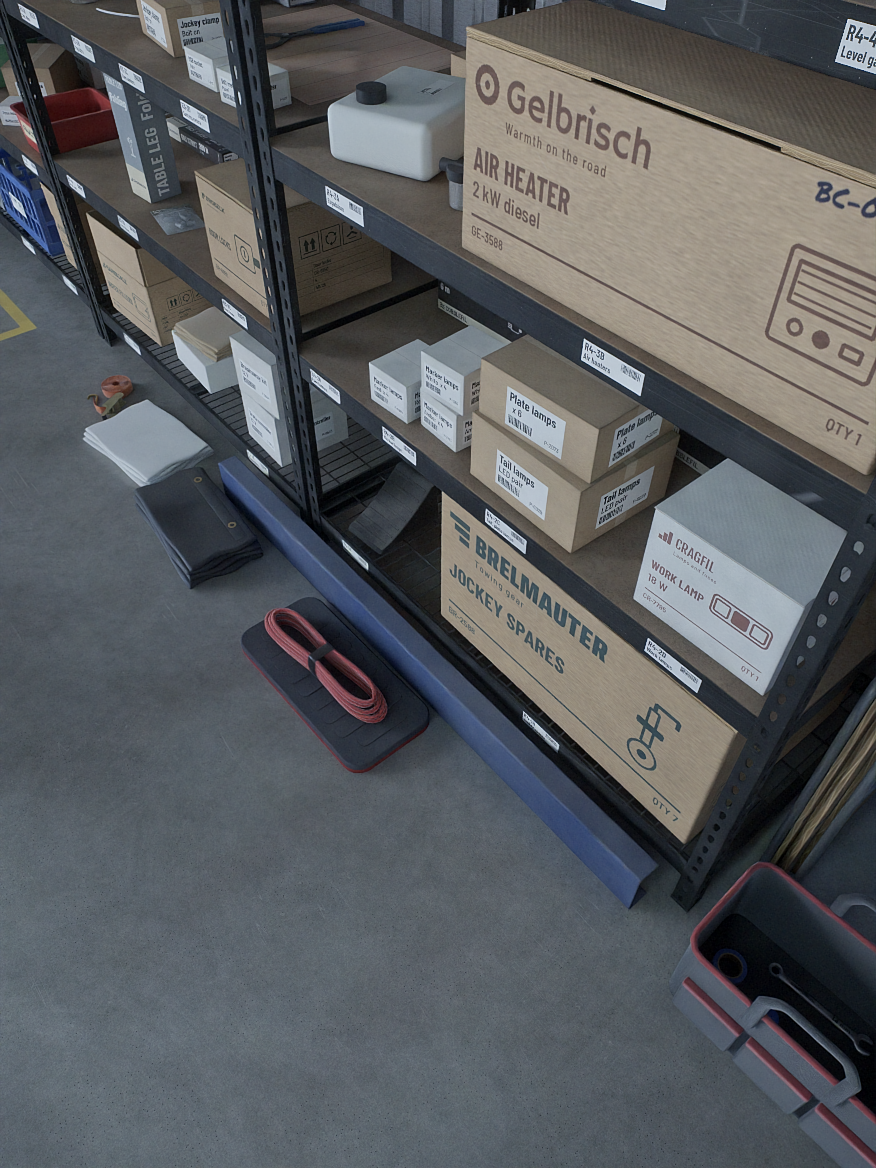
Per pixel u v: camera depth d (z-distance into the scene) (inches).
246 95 56.60
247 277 71.87
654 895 62.93
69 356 108.98
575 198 39.98
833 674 48.04
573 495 51.13
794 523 45.29
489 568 63.00
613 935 60.98
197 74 64.68
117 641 78.36
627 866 59.45
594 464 49.86
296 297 67.31
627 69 36.35
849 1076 45.71
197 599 81.83
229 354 93.10
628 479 53.19
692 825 57.77
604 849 60.51
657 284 38.68
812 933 56.50
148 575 83.86
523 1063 55.48
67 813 66.96
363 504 82.96
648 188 36.64
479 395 54.64
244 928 61.12
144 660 76.94
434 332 71.21
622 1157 52.09
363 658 75.70
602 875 62.78
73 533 87.67
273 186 59.21
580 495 50.62
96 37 72.23
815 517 45.61
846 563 36.63
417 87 55.33
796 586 42.31
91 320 114.69
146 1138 52.58
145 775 69.22
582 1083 54.74
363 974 59.09
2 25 85.86
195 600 81.74
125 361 108.32
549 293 44.35
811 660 40.87
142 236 83.48
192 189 89.07
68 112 103.80
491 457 56.28
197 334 93.55
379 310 73.53
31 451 96.35
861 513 34.89
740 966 58.80
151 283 95.09
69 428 99.17
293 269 65.65
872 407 33.52
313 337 70.65
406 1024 56.98
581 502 51.16
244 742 71.34
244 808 67.35
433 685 70.90
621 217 38.46
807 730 64.32
